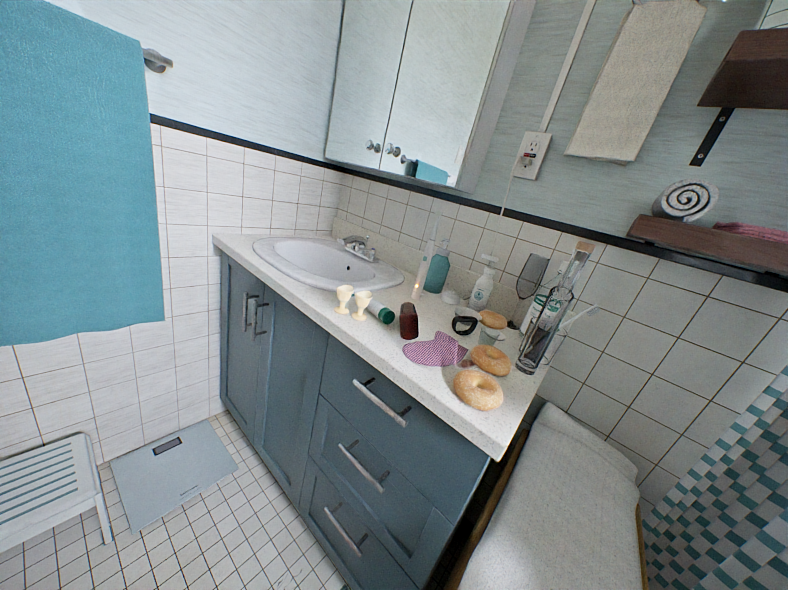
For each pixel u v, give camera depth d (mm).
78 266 674
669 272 636
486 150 845
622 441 739
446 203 953
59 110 561
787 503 411
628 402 719
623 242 674
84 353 809
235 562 819
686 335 634
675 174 613
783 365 554
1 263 583
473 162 815
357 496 677
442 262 877
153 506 875
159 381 1000
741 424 581
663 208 504
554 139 741
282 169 1026
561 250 762
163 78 711
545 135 725
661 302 652
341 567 770
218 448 1087
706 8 525
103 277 708
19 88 520
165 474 963
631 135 608
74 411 846
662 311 653
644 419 704
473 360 564
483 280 810
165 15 671
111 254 704
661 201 506
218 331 1093
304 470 822
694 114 583
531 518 530
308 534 923
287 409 850
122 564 761
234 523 903
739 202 563
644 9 563
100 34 563
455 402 446
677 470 678
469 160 793
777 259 429
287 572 827
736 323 585
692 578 492
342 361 632
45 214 604
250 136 910
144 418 1013
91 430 901
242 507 948
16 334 641
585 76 683
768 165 535
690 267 615
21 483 698
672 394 664
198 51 739
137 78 622
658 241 513
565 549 498
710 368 618
